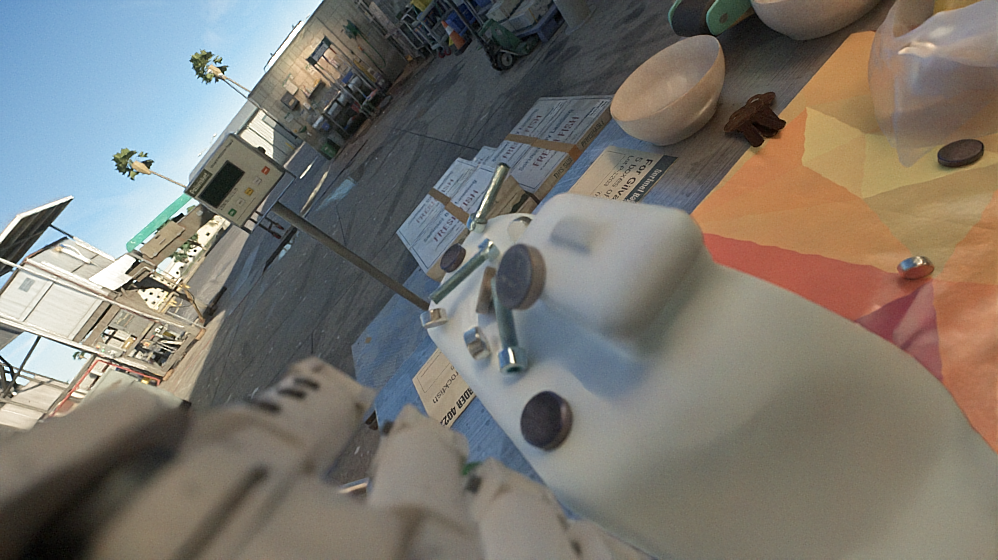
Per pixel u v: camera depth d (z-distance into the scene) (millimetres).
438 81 6398
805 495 98
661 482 94
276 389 51
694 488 94
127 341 8852
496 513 63
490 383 139
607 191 399
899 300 195
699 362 92
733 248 270
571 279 99
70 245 8686
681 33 403
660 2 2546
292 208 11176
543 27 3601
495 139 3231
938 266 191
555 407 108
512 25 3950
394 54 10868
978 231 189
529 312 143
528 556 50
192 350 9197
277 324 4895
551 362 124
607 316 87
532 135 2074
